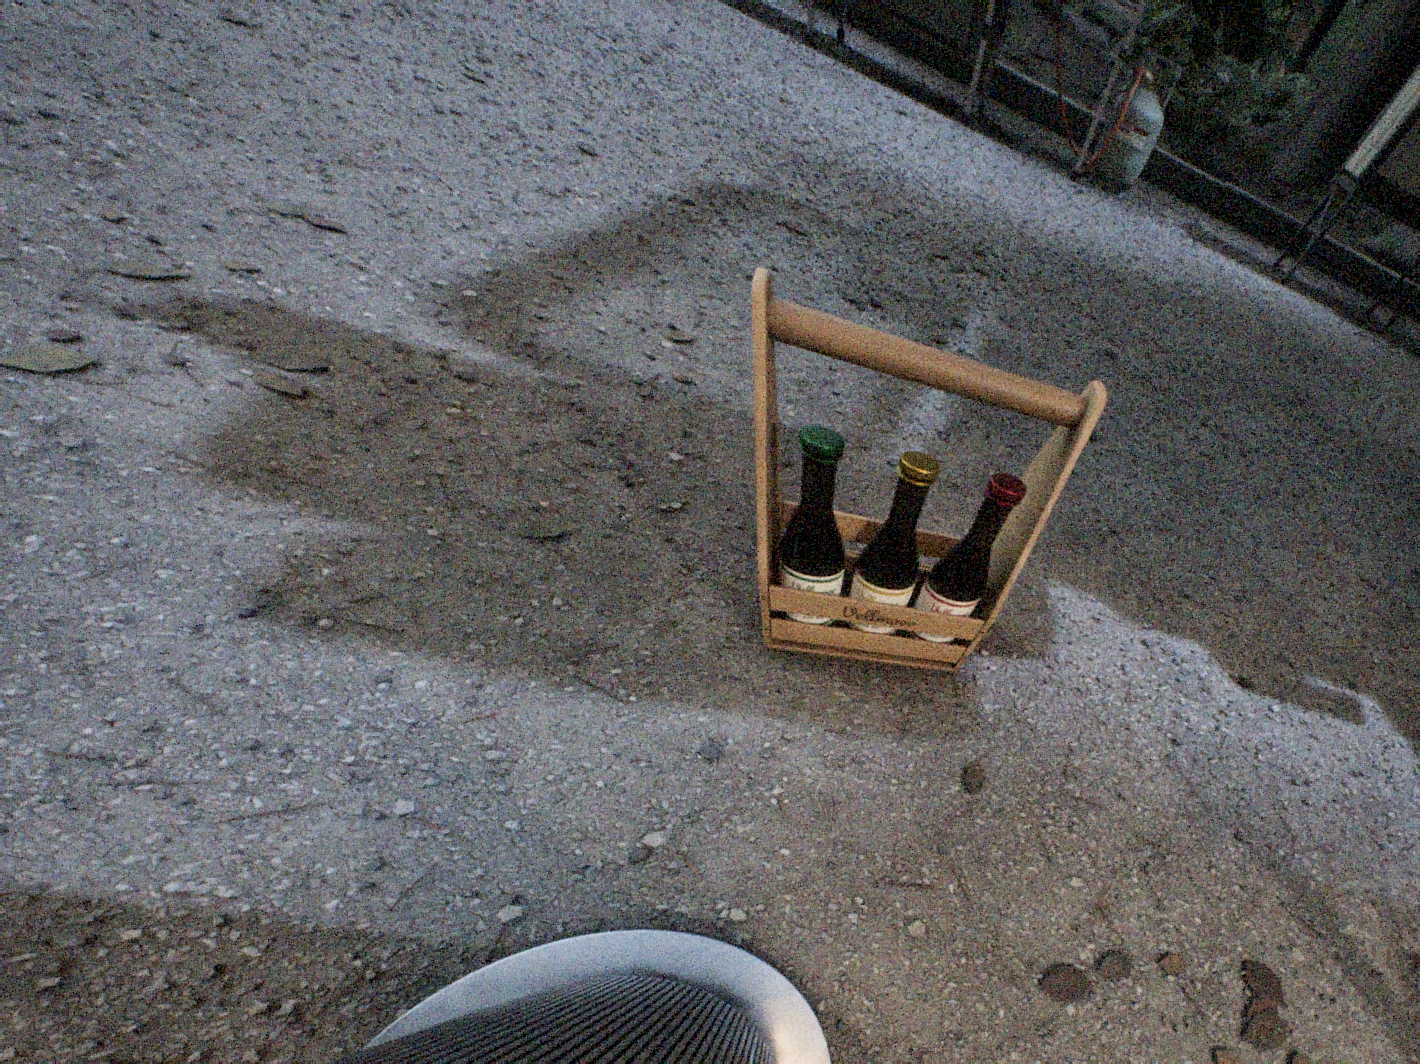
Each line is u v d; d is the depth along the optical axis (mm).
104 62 624
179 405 437
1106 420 972
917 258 1088
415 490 464
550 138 861
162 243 516
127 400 425
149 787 309
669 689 442
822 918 388
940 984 390
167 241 519
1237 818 566
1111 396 1034
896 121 1575
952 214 1301
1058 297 1231
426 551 438
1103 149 1850
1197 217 2286
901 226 1153
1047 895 453
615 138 940
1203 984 455
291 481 430
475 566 445
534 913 337
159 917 286
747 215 946
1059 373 1014
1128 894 478
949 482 719
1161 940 465
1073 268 1381
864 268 984
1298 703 707
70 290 459
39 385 410
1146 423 1020
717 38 1448
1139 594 722
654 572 497
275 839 317
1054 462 344
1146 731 591
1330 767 659
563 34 1115
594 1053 160
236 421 445
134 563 368
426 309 580
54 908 276
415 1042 156
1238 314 1667
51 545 358
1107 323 1241
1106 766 547
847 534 488
